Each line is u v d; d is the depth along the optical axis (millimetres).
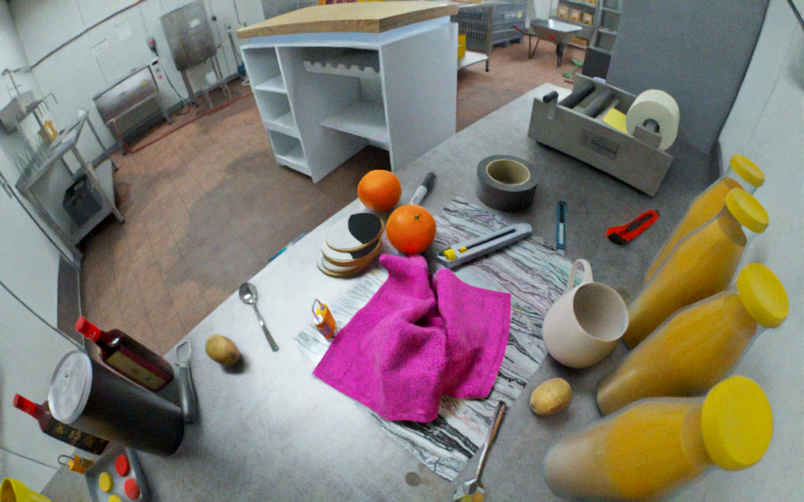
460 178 626
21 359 558
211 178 2226
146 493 228
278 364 384
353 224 495
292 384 367
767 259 276
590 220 549
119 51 2355
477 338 380
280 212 1905
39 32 1139
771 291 143
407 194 596
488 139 726
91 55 2022
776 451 120
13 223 825
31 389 540
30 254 951
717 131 744
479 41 4100
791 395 137
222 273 1595
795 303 185
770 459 121
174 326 1361
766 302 137
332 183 2074
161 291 1505
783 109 305
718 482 164
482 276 470
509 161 587
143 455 270
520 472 297
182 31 2598
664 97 548
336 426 335
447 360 343
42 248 1128
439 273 433
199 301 1470
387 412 327
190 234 1810
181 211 1976
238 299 449
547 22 3931
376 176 517
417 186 611
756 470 128
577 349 322
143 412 240
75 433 208
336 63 1573
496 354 387
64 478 194
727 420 98
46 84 1623
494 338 400
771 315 131
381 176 517
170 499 240
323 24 1093
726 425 97
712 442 97
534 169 568
